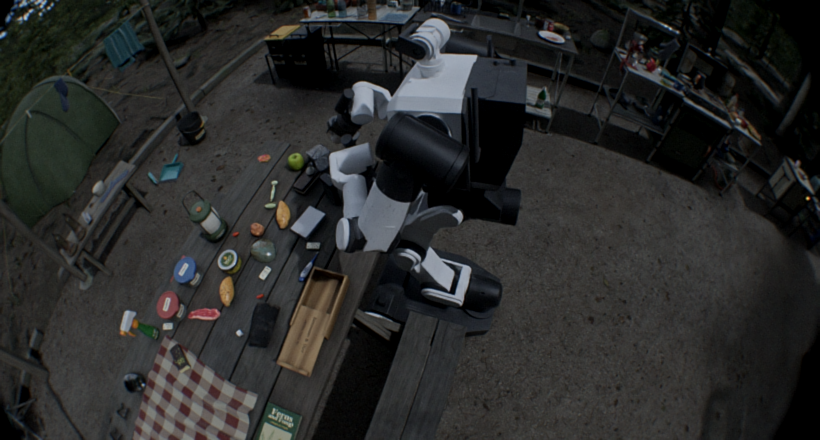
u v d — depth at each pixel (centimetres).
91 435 102.8
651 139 228.7
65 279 172.9
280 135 260.4
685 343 138.3
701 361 127.5
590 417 125.5
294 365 81.0
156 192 230.1
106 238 181.2
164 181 237.0
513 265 183.3
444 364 112.6
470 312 149.1
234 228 114.6
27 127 179.8
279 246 109.5
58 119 216.0
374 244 65.4
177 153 259.1
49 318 149.7
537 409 133.2
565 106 279.5
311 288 98.4
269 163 134.5
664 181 220.9
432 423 99.3
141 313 165.0
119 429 63.2
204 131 264.9
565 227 197.2
